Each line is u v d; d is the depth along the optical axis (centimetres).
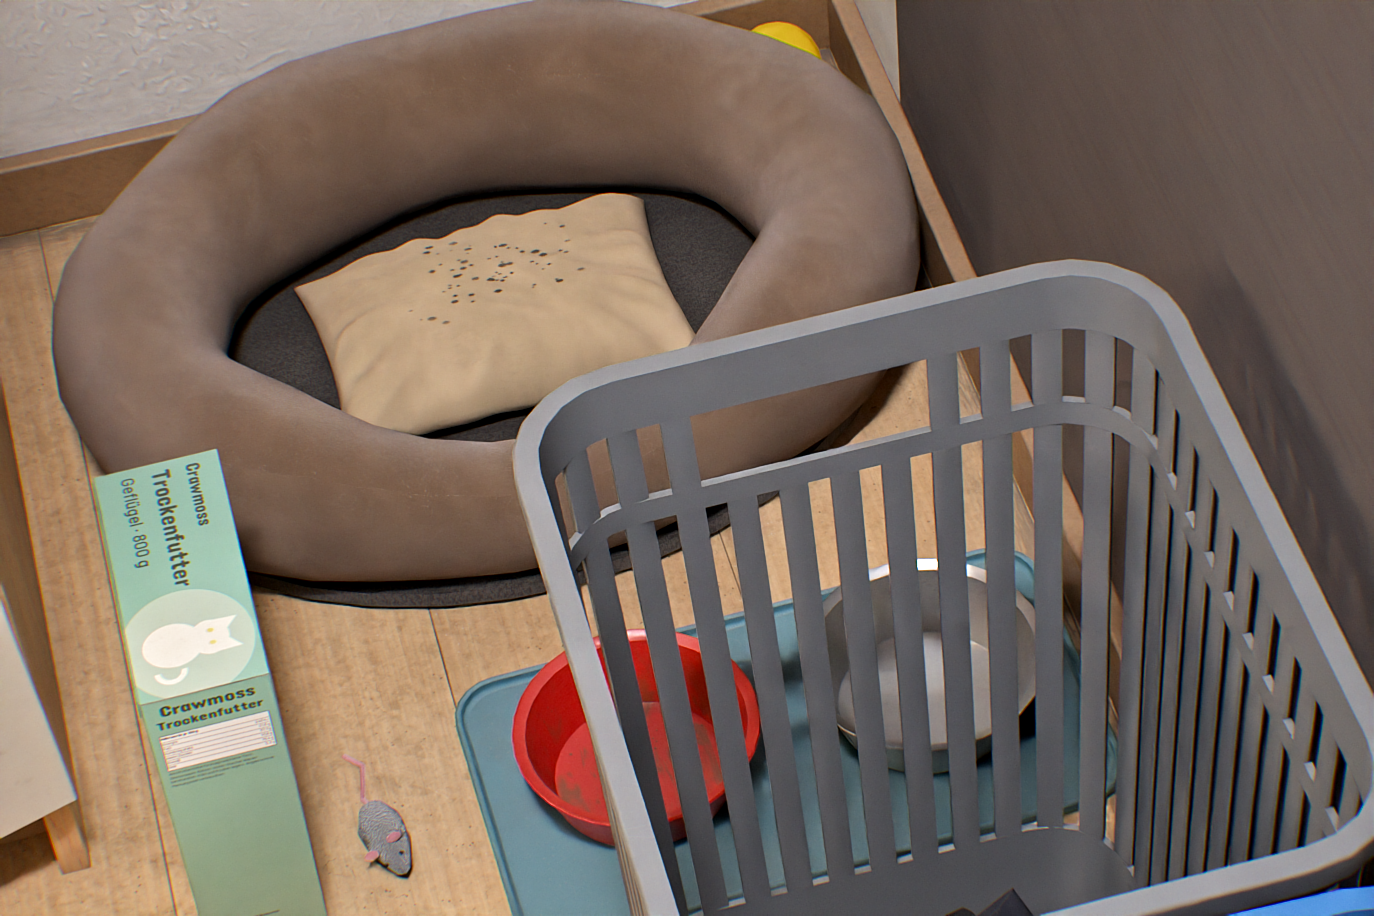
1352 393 173.8
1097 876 217.9
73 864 229.2
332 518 234.2
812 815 228.5
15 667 213.0
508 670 238.1
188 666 209.2
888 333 187.3
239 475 234.0
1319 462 181.8
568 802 229.7
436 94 255.9
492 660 238.7
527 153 258.2
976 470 246.7
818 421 241.4
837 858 213.8
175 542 215.5
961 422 192.9
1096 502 197.8
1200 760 194.5
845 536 196.3
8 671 212.9
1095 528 199.1
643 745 202.3
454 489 234.8
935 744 225.2
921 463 247.5
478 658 238.9
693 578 195.5
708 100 253.6
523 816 230.0
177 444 235.3
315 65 255.6
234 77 265.2
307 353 255.1
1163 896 162.0
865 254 241.7
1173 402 185.9
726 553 243.4
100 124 265.1
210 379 236.3
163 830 231.4
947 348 189.0
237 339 256.4
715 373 186.1
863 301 240.8
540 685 230.3
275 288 259.5
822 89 250.3
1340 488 179.3
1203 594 188.1
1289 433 185.7
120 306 241.2
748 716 227.6
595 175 260.2
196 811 215.1
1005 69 228.1
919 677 205.2
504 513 235.5
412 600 241.0
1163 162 197.1
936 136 252.9
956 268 250.9
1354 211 167.2
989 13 228.8
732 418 237.6
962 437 193.6
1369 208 165.0
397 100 255.2
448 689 237.4
